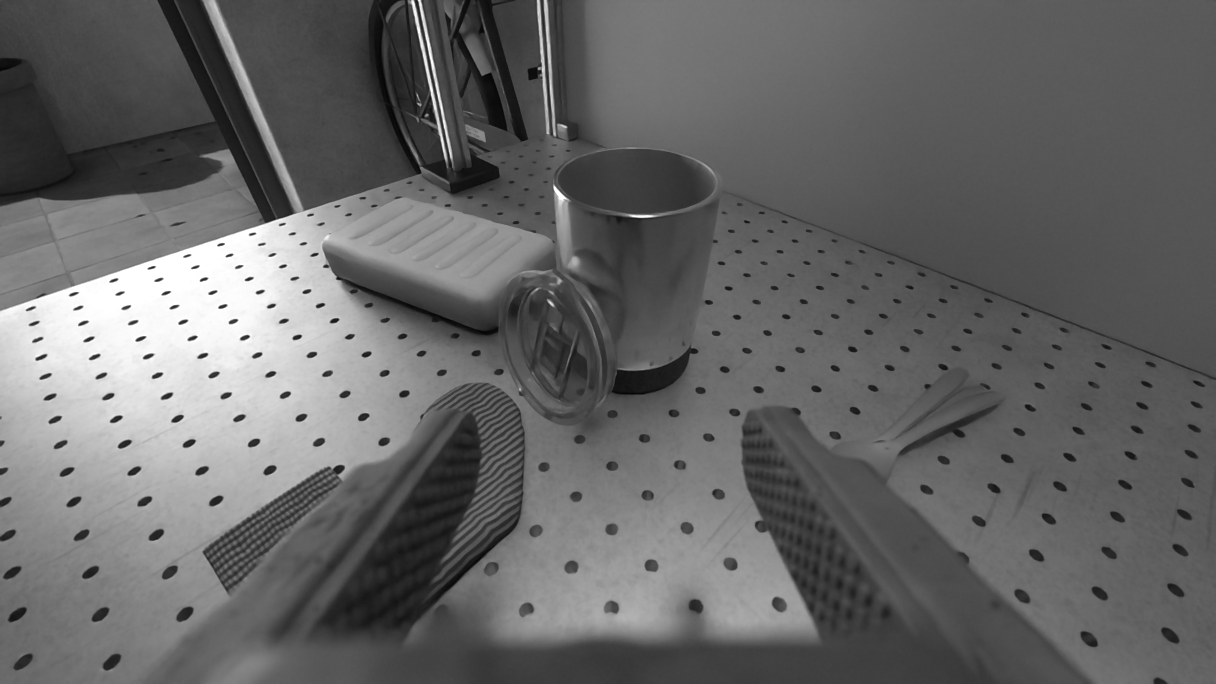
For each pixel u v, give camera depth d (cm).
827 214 44.9
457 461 12.1
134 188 225.7
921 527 7.9
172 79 272.6
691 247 24.0
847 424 28.6
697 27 45.1
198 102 285.1
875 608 6.8
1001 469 26.4
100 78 252.5
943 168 36.9
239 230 196.6
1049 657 5.5
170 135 276.9
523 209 48.2
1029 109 31.9
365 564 7.5
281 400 29.6
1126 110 28.9
